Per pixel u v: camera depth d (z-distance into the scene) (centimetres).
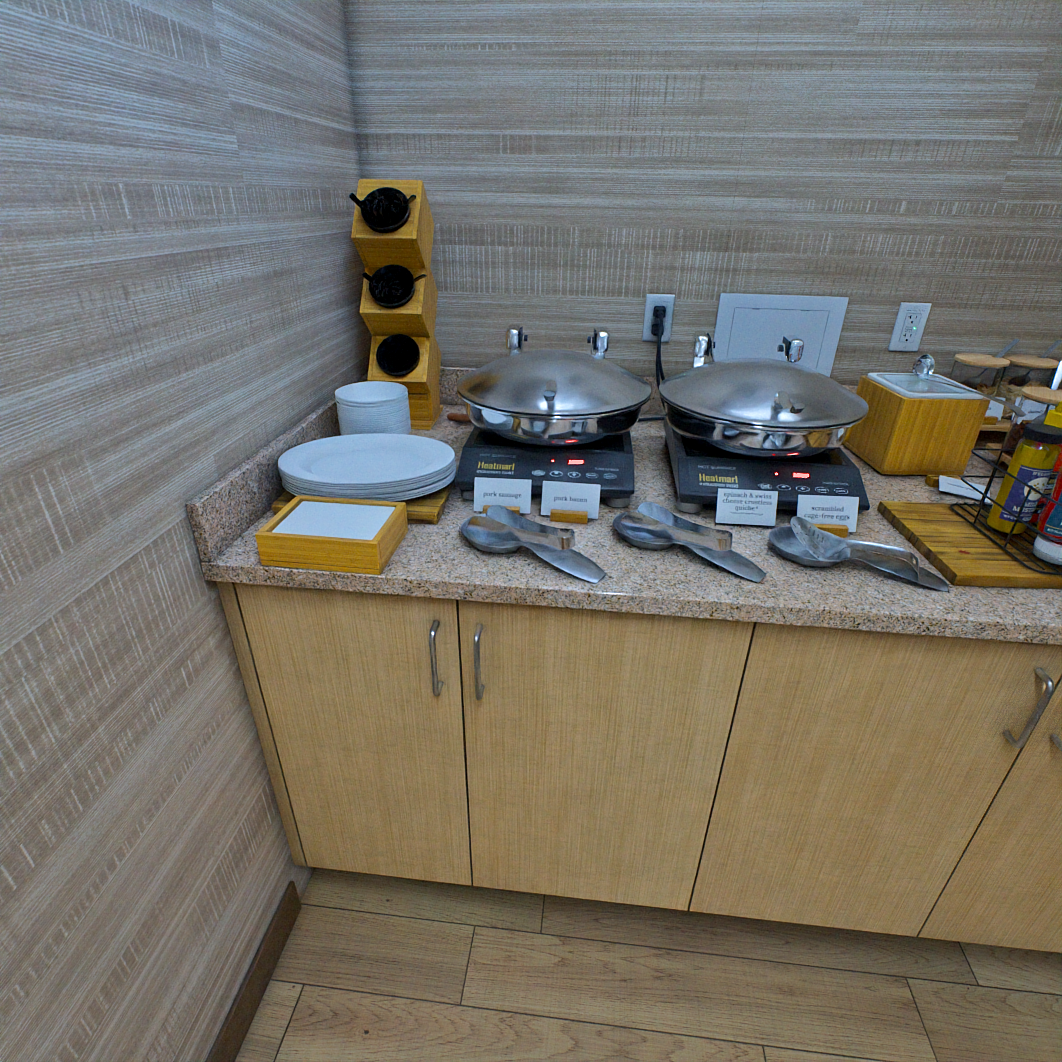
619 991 125.2
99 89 71.2
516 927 135.9
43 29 63.7
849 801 108.4
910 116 130.7
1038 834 107.3
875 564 94.9
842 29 125.2
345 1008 121.7
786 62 128.7
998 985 127.1
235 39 95.8
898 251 142.8
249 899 117.5
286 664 107.3
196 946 101.4
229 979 112.2
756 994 125.1
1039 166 132.4
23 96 62.1
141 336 80.5
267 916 125.1
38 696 68.6
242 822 113.3
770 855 117.3
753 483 111.5
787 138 134.9
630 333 157.9
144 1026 89.7
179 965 97.1
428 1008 122.0
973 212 137.6
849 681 96.1
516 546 98.7
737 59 129.4
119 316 76.6
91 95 70.2
